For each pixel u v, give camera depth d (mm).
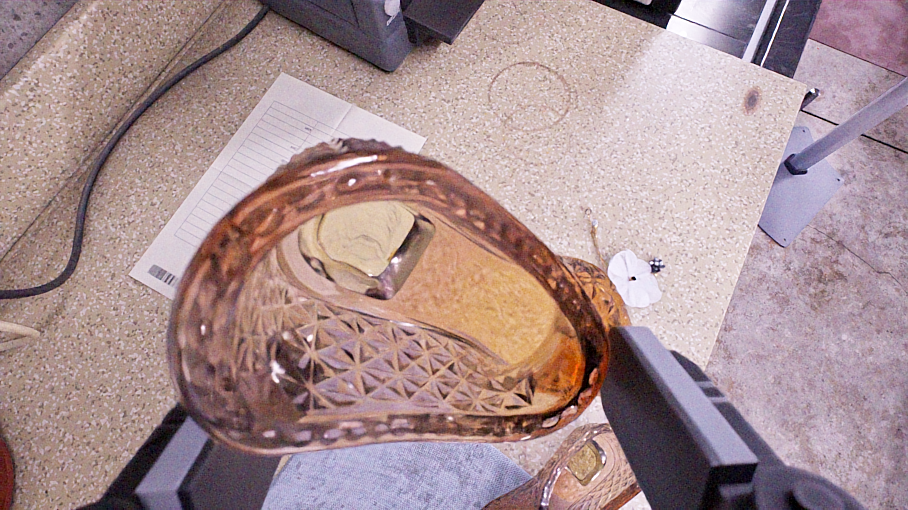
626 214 396
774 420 1180
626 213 396
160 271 385
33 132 366
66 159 399
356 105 432
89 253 391
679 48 447
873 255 1308
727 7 536
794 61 518
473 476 335
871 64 1502
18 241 395
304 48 453
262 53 451
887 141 1416
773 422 1179
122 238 395
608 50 447
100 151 421
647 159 411
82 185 411
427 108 430
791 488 53
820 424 1176
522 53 448
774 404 1192
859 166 1392
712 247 386
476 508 329
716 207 397
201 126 427
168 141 423
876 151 1407
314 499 332
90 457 343
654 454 74
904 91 1020
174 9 426
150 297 379
